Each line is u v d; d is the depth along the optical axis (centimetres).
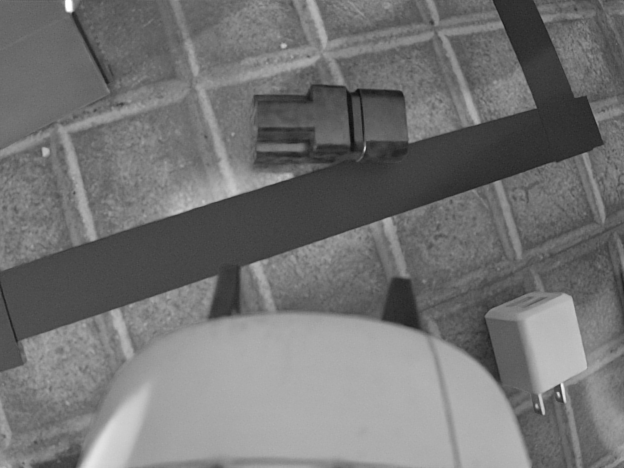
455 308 21.1
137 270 18.7
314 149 17.9
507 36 22.9
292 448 5.5
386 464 5.4
